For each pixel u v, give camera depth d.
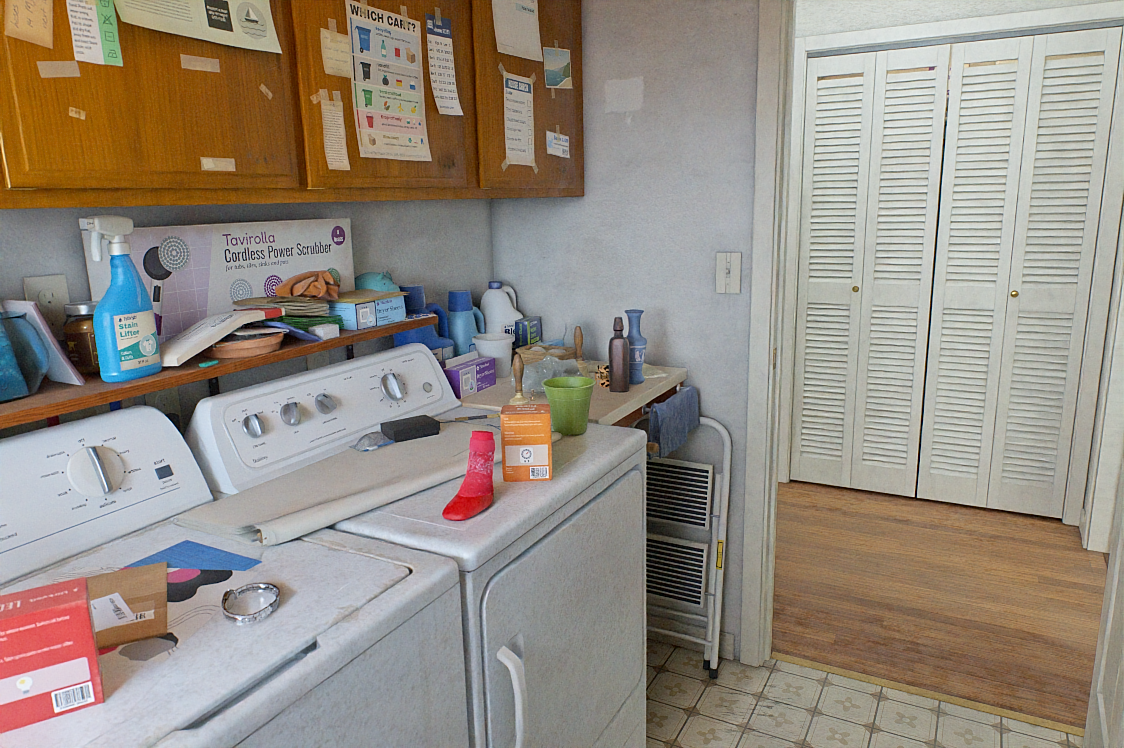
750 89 2.078
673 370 2.301
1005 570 2.969
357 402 1.697
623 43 2.217
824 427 3.801
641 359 2.126
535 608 1.341
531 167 2.048
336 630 0.944
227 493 1.402
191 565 1.116
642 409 2.068
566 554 1.429
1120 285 2.902
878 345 3.614
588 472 1.483
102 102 1.061
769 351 2.187
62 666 0.786
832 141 3.528
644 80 2.210
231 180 1.257
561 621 1.434
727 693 2.278
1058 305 3.235
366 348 2.078
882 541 3.240
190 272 1.506
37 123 0.992
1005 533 3.287
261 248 1.650
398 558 1.131
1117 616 1.708
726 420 2.299
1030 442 3.392
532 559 1.317
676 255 2.270
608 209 2.342
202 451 1.416
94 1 1.040
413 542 1.200
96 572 1.101
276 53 1.306
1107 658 1.786
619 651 1.695
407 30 1.581
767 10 2.006
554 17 2.087
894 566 3.022
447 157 1.734
